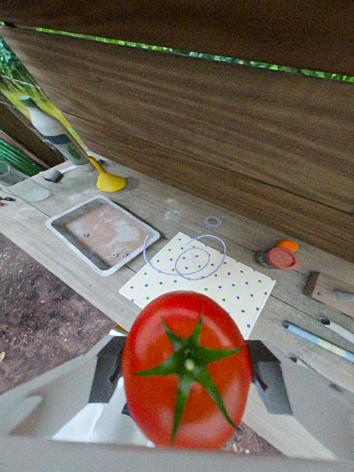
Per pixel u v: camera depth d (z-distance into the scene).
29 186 0.485
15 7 0.229
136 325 0.053
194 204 0.464
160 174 0.468
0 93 1.085
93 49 0.225
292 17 0.120
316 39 0.123
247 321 0.297
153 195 0.480
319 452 0.214
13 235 0.388
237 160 0.271
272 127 0.196
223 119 0.219
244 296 0.322
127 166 0.543
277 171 0.249
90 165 0.518
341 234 0.302
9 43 0.302
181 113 0.245
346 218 0.262
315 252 0.386
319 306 0.316
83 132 0.482
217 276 0.344
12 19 0.250
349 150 0.176
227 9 0.132
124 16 0.173
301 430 0.225
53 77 0.325
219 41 0.152
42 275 1.037
